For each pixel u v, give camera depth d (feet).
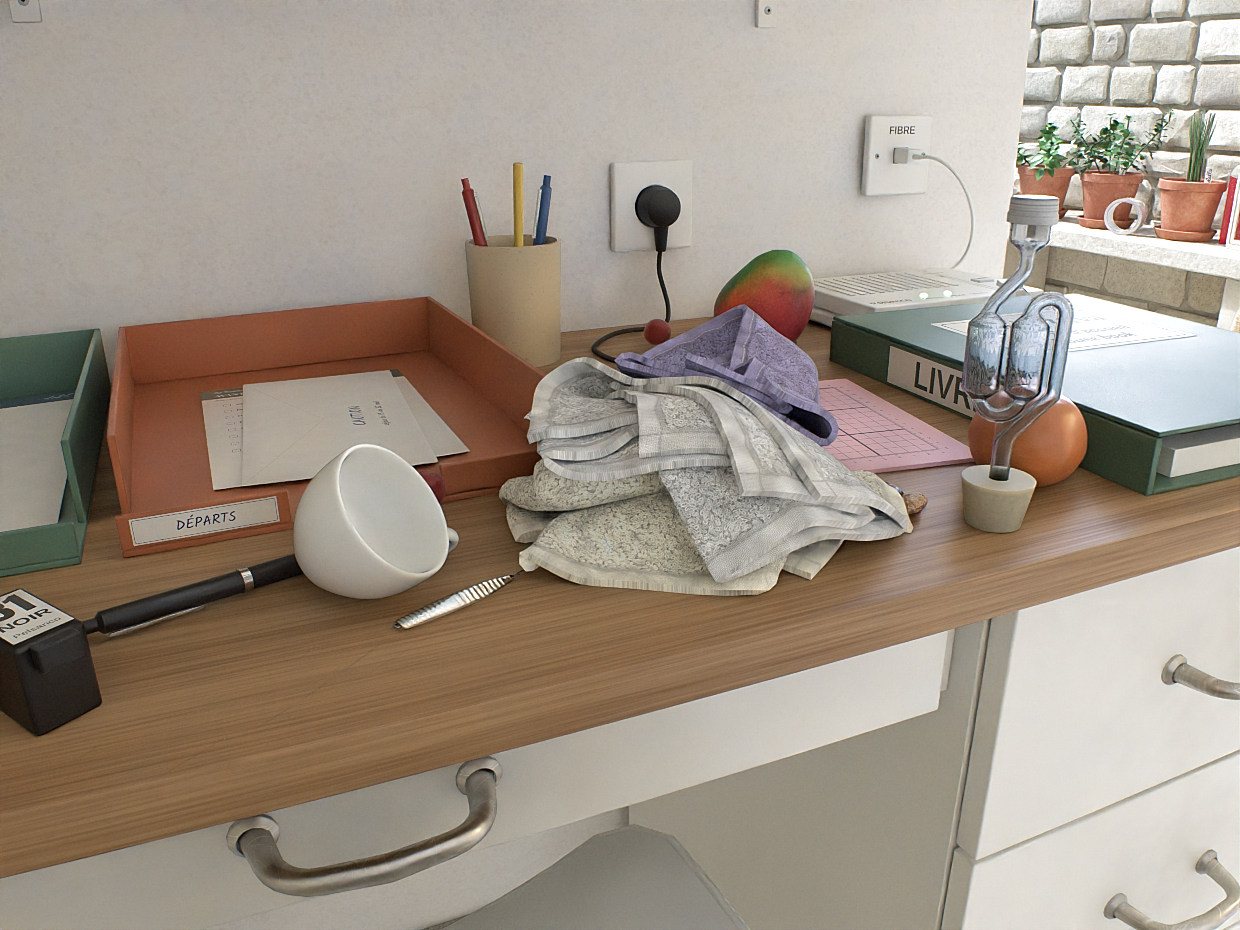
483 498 1.777
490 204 2.847
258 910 1.337
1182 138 8.518
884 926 2.198
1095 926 2.173
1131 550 1.604
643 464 1.471
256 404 2.254
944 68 3.324
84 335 2.380
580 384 1.886
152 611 1.332
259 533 1.632
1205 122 8.314
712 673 1.313
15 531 1.478
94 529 1.659
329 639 1.317
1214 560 1.889
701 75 2.979
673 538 1.495
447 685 1.213
